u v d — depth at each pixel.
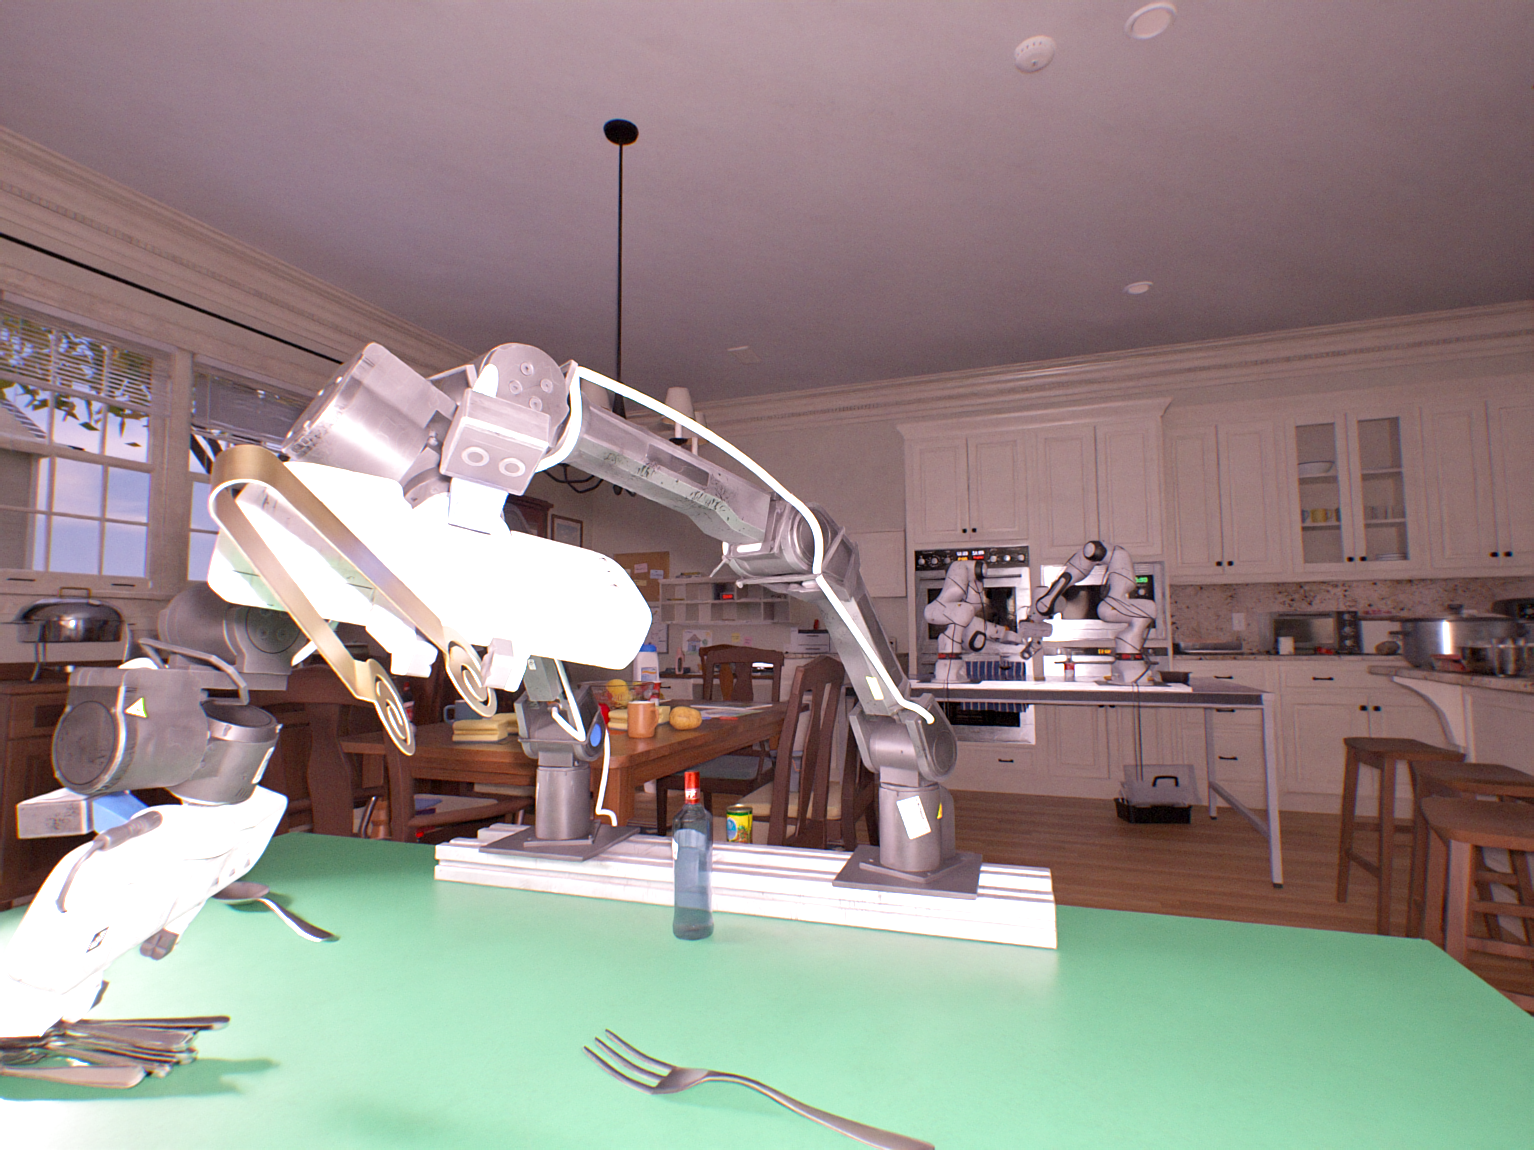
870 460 6.214
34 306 3.237
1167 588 4.840
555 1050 0.541
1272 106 2.866
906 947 0.715
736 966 0.677
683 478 0.584
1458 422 4.586
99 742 0.450
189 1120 0.465
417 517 0.401
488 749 2.035
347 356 4.676
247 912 0.817
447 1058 0.532
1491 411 4.533
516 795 3.086
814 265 4.079
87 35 2.494
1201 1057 0.527
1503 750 2.754
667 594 6.605
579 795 0.921
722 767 3.451
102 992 0.497
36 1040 0.522
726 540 0.663
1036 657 5.085
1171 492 5.104
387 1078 0.508
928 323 4.851
